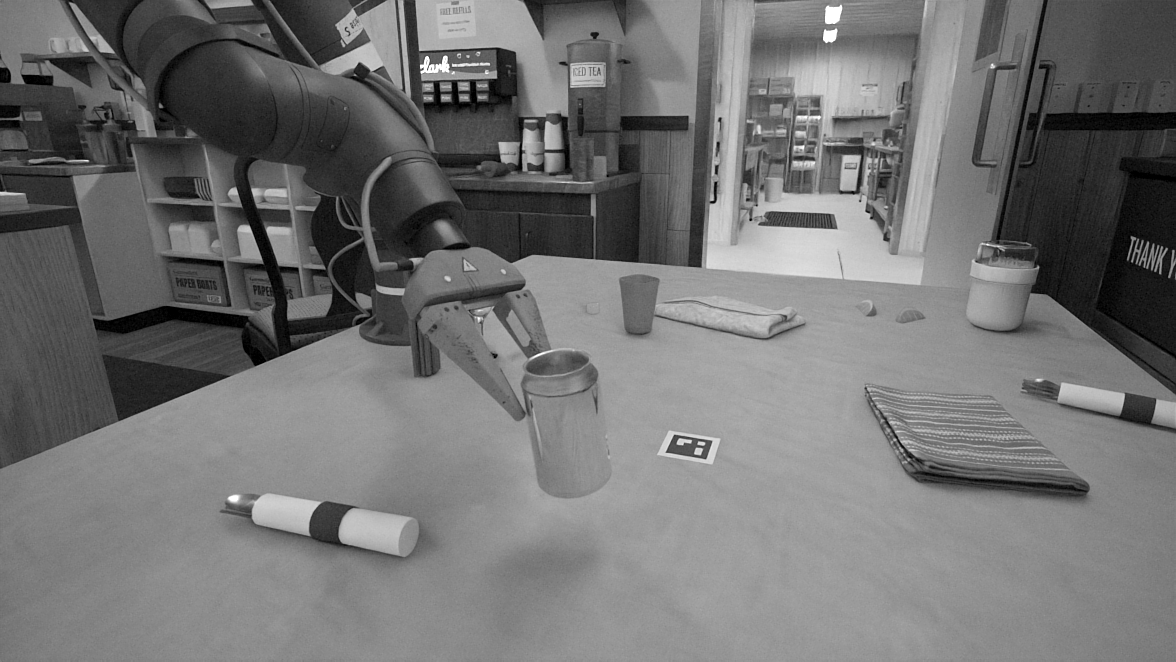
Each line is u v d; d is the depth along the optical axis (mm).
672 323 1180
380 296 1085
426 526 573
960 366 965
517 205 2330
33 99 3524
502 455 698
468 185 2342
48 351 1451
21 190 3259
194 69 458
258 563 524
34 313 1416
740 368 956
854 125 11170
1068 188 2255
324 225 1821
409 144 560
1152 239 1255
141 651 435
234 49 468
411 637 447
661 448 714
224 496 620
